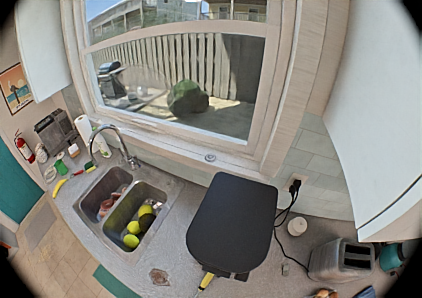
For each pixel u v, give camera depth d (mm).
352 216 463
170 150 620
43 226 880
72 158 823
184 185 740
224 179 391
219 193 356
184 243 506
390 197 64
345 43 187
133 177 759
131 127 751
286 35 289
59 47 510
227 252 240
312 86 285
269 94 419
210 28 359
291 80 301
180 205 651
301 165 440
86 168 732
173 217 600
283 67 346
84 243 408
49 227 913
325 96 292
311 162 416
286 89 327
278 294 306
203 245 252
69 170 731
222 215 309
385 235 60
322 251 348
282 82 372
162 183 743
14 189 715
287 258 427
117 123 784
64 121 860
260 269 408
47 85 530
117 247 442
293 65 279
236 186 373
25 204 868
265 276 380
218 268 215
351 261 238
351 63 175
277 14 289
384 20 56
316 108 321
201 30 372
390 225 52
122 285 741
